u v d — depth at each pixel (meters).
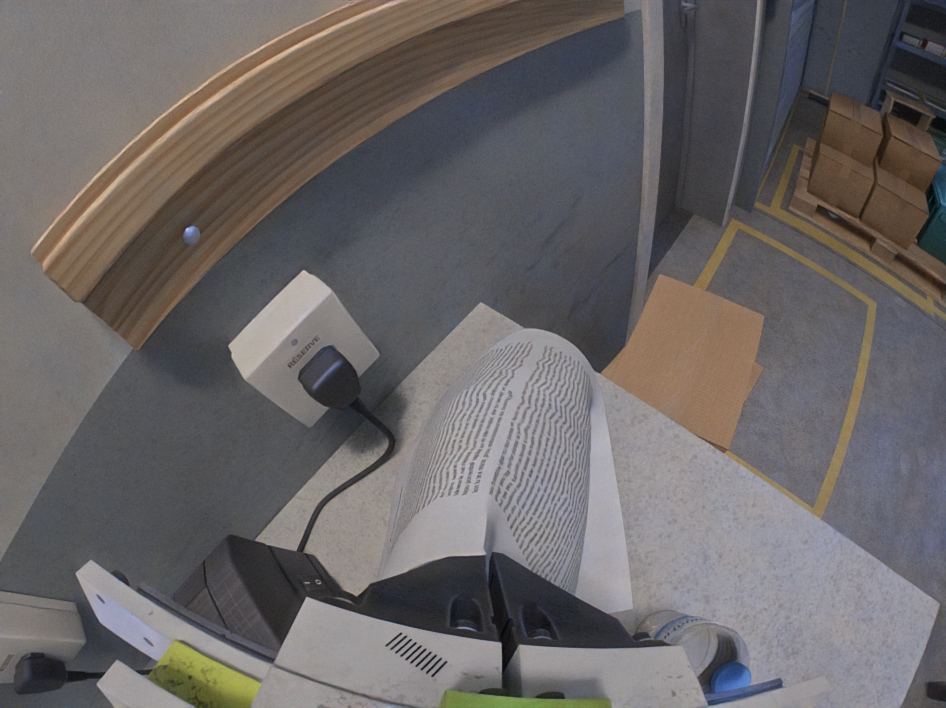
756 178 1.471
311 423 0.298
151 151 0.138
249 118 0.171
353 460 0.398
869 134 1.047
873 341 1.138
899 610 0.177
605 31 0.370
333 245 0.289
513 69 0.317
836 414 1.057
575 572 0.191
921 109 1.287
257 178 0.204
